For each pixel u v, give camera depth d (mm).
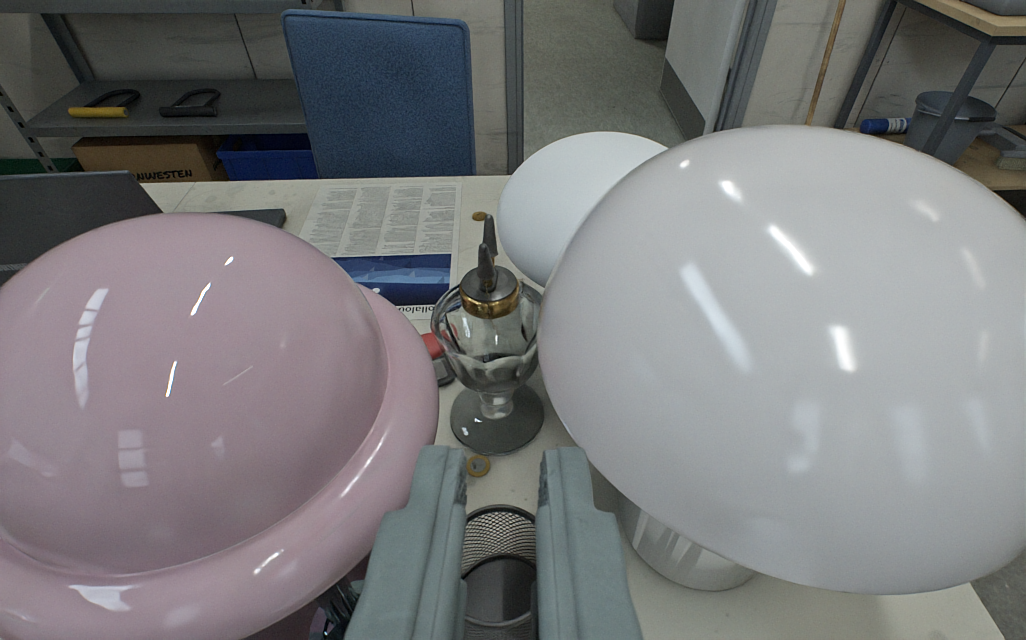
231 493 222
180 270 228
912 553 212
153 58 1961
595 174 473
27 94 2011
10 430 199
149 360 208
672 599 441
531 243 480
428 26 1151
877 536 209
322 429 246
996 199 256
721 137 299
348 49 1193
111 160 1830
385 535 104
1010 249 226
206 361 216
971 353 202
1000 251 224
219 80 2000
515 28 1983
